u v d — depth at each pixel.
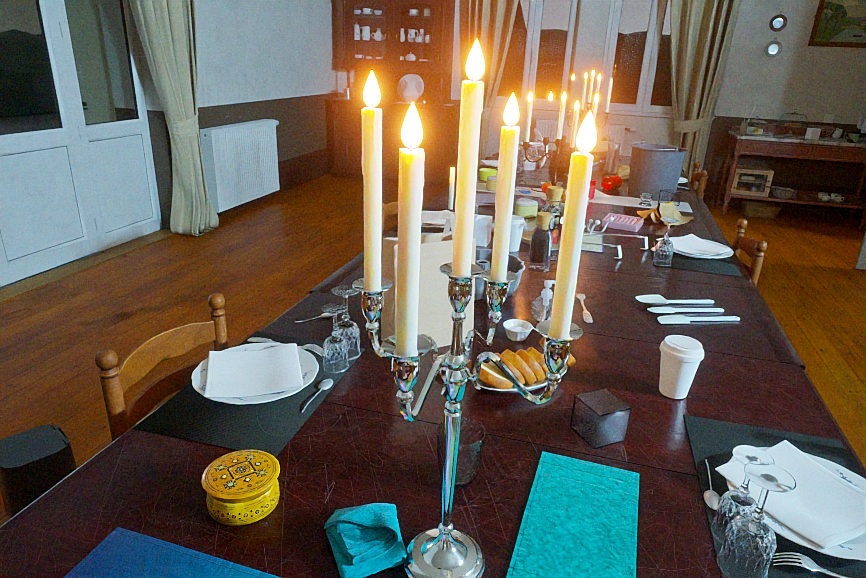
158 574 0.825
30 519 0.911
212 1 4.930
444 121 6.639
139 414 1.340
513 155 0.745
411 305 0.583
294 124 6.496
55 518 0.915
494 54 6.560
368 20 6.980
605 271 2.096
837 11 5.748
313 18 6.575
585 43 6.459
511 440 1.148
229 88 5.308
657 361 1.478
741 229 2.449
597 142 4.242
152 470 1.026
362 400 1.258
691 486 1.044
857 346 3.373
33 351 2.935
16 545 0.863
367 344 1.500
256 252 4.486
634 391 1.338
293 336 1.525
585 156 0.579
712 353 1.531
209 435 1.120
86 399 2.563
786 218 6.204
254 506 0.913
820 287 4.267
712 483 1.050
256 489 0.905
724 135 6.398
